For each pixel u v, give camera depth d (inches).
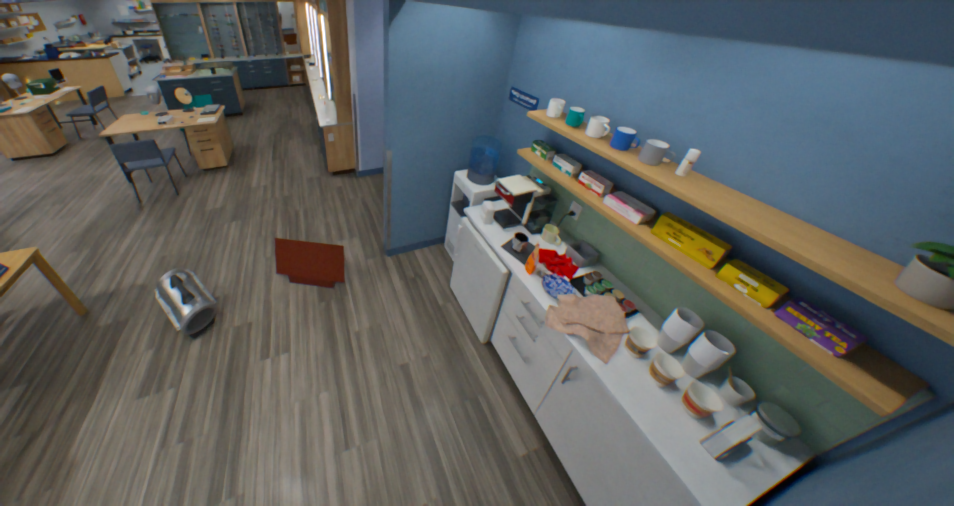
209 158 160.48
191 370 79.44
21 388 75.85
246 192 147.80
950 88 29.04
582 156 69.38
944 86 29.30
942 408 31.65
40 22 301.51
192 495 59.97
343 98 141.23
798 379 41.17
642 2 19.86
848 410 37.43
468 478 62.09
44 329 88.86
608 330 54.50
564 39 69.63
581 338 53.32
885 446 30.96
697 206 42.78
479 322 83.12
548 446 66.42
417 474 62.59
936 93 29.72
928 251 31.24
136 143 128.09
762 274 40.79
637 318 57.04
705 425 43.16
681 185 45.84
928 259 29.59
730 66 43.58
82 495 59.96
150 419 70.47
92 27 380.08
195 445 66.49
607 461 50.34
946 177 29.82
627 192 60.53
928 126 30.33
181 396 74.42
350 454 65.25
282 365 80.52
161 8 251.76
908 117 31.27
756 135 42.03
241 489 60.70
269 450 65.79
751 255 44.24
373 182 155.45
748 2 15.29
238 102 228.46
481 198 91.27
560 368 58.03
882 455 28.81
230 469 63.20
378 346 84.79
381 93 140.76
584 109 63.96
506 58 86.79
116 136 202.39
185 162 172.78
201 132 152.82
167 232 123.81
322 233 123.42
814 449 40.65
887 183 32.94
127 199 142.86
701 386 44.15
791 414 42.29
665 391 46.77
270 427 69.22
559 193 76.98
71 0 350.07
